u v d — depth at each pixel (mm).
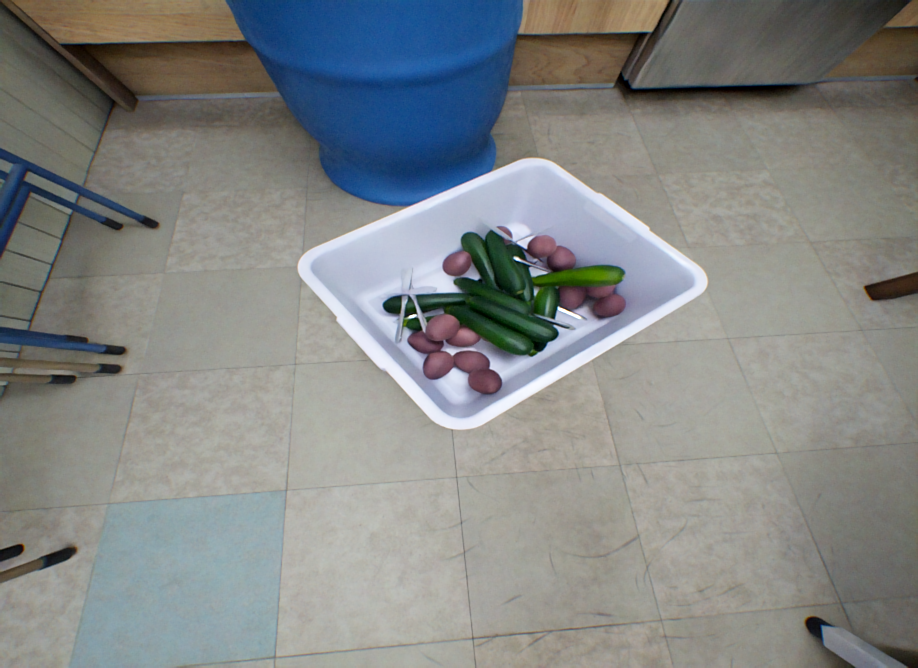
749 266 646
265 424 523
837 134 784
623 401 547
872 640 438
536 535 475
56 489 485
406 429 525
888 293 598
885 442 530
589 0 606
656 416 539
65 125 665
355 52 376
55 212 631
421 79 413
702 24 636
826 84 850
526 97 811
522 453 514
